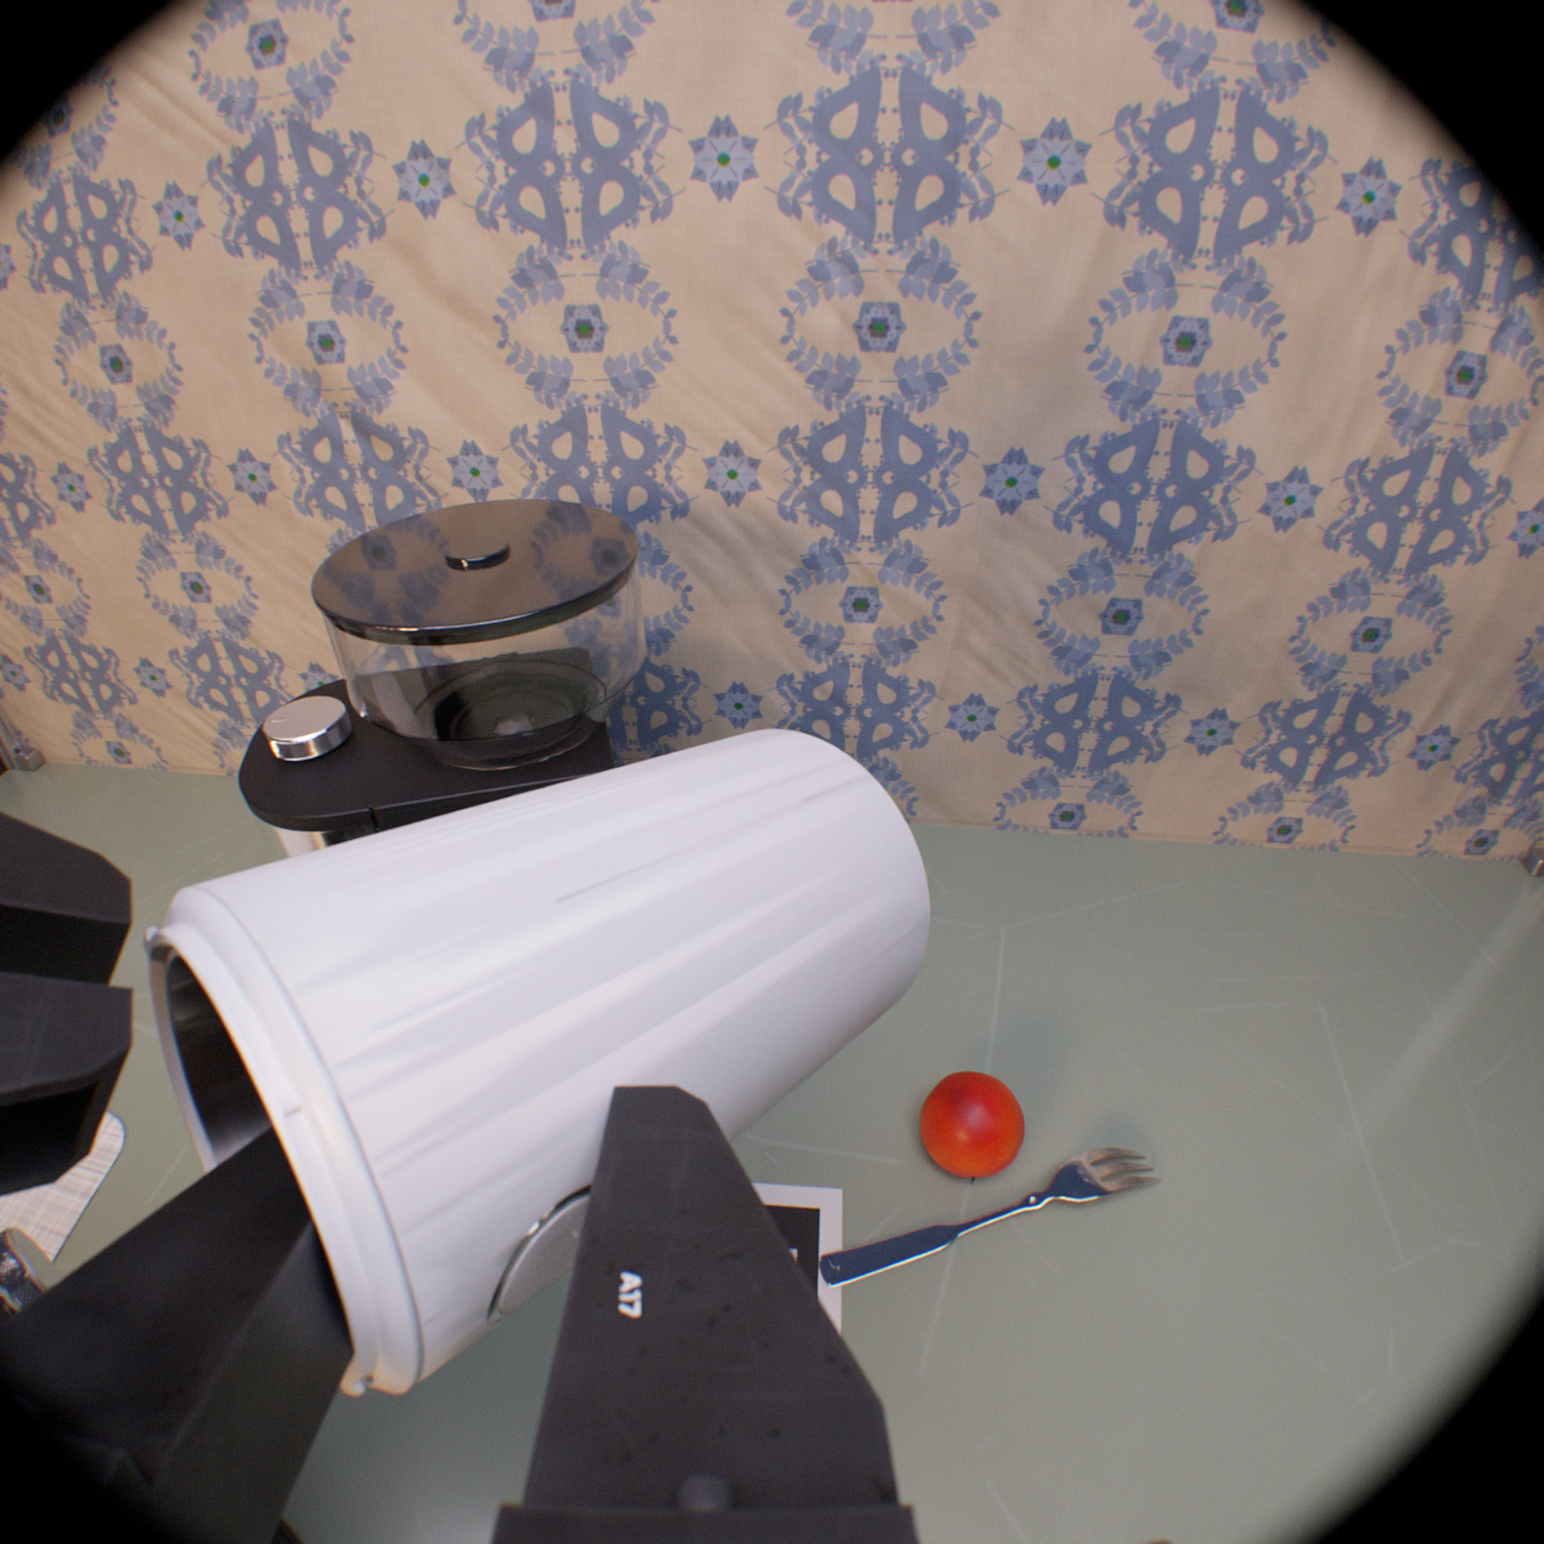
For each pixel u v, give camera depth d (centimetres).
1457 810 60.8
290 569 62.2
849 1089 49.8
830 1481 6.9
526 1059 12.3
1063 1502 32.3
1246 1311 38.2
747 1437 7.4
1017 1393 36.2
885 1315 39.5
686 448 52.9
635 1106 12.7
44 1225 41.9
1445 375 43.1
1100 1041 51.8
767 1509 6.1
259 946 11.3
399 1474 33.7
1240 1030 51.9
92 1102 9.9
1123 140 39.4
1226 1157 45.0
